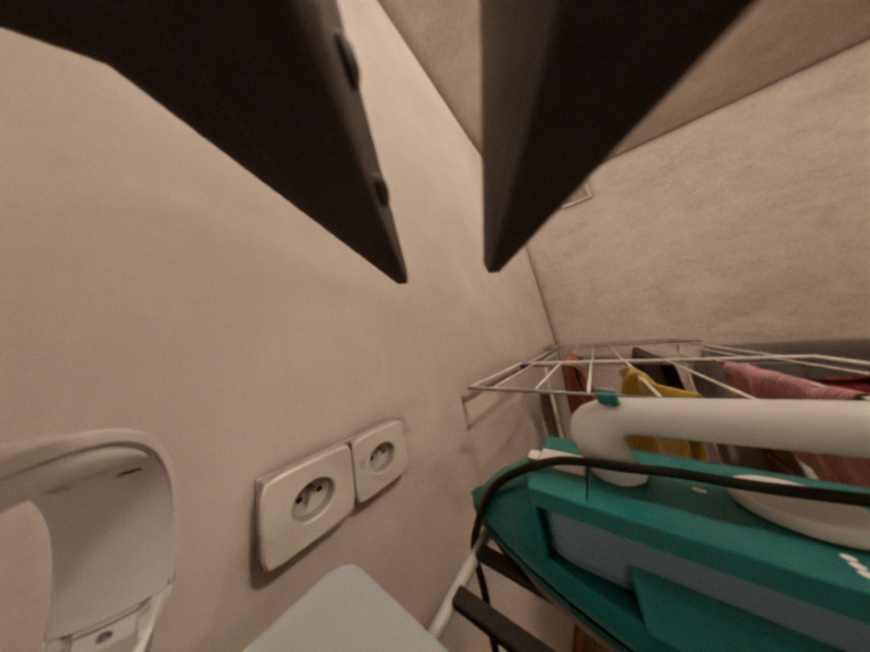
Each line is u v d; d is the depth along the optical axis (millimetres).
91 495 64
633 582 104
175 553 81
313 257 279
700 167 1215
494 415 548
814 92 1009
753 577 85
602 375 1432
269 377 209
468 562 154
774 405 104
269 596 171
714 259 1166
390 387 318
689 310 1212
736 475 129
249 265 221
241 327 203
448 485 356
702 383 1122
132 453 58
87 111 166
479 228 895
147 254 170
